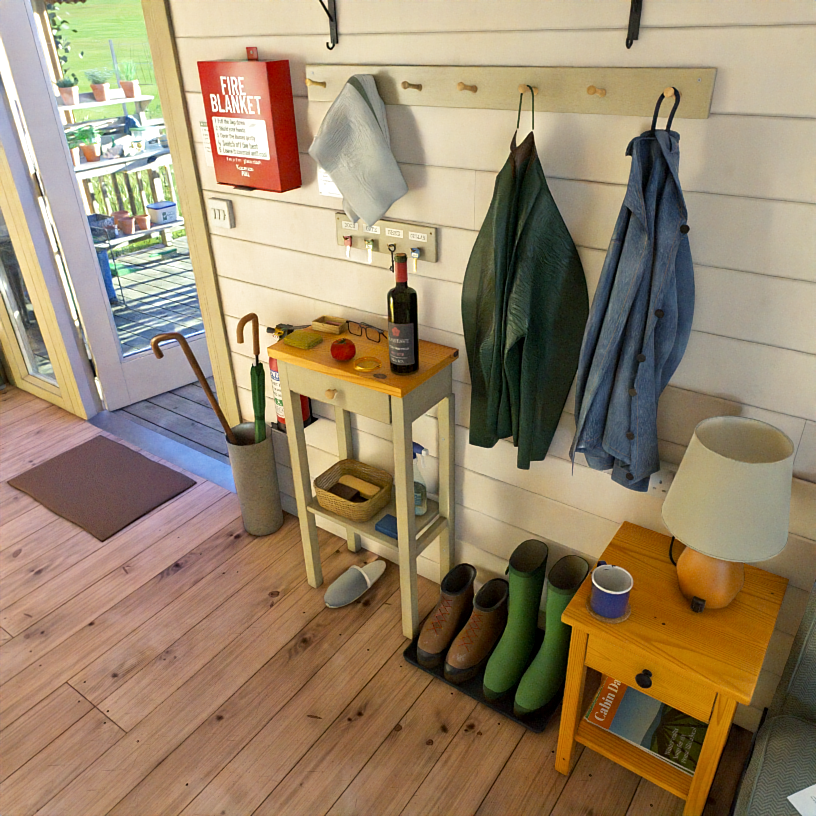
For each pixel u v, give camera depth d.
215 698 1.976
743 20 1.182
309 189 1.923
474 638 2.003
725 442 1.434
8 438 3.269
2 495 2.871
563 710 1.637
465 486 2.065
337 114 1.608
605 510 1.800
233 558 2.488
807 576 1.550
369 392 1.759
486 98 1.490
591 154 1.429
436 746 1.824
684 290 1.400
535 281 1.537
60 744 1.866
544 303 1.591
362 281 1.955
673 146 1.225
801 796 1.242
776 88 1.196
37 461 3.087
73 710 1.958
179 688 2.010
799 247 1.280
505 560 2.104
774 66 1.184
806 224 1.257
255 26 1.792
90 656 2.123
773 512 1.284
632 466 1.493
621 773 1.743
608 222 1.469
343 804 1.698
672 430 1.589
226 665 2.076
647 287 1.339
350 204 1.702
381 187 1.674
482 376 1.765
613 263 1.354
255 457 2.412
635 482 1.577
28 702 1.986
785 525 1.322
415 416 1.800
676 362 1.492
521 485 1.934
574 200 1.492
